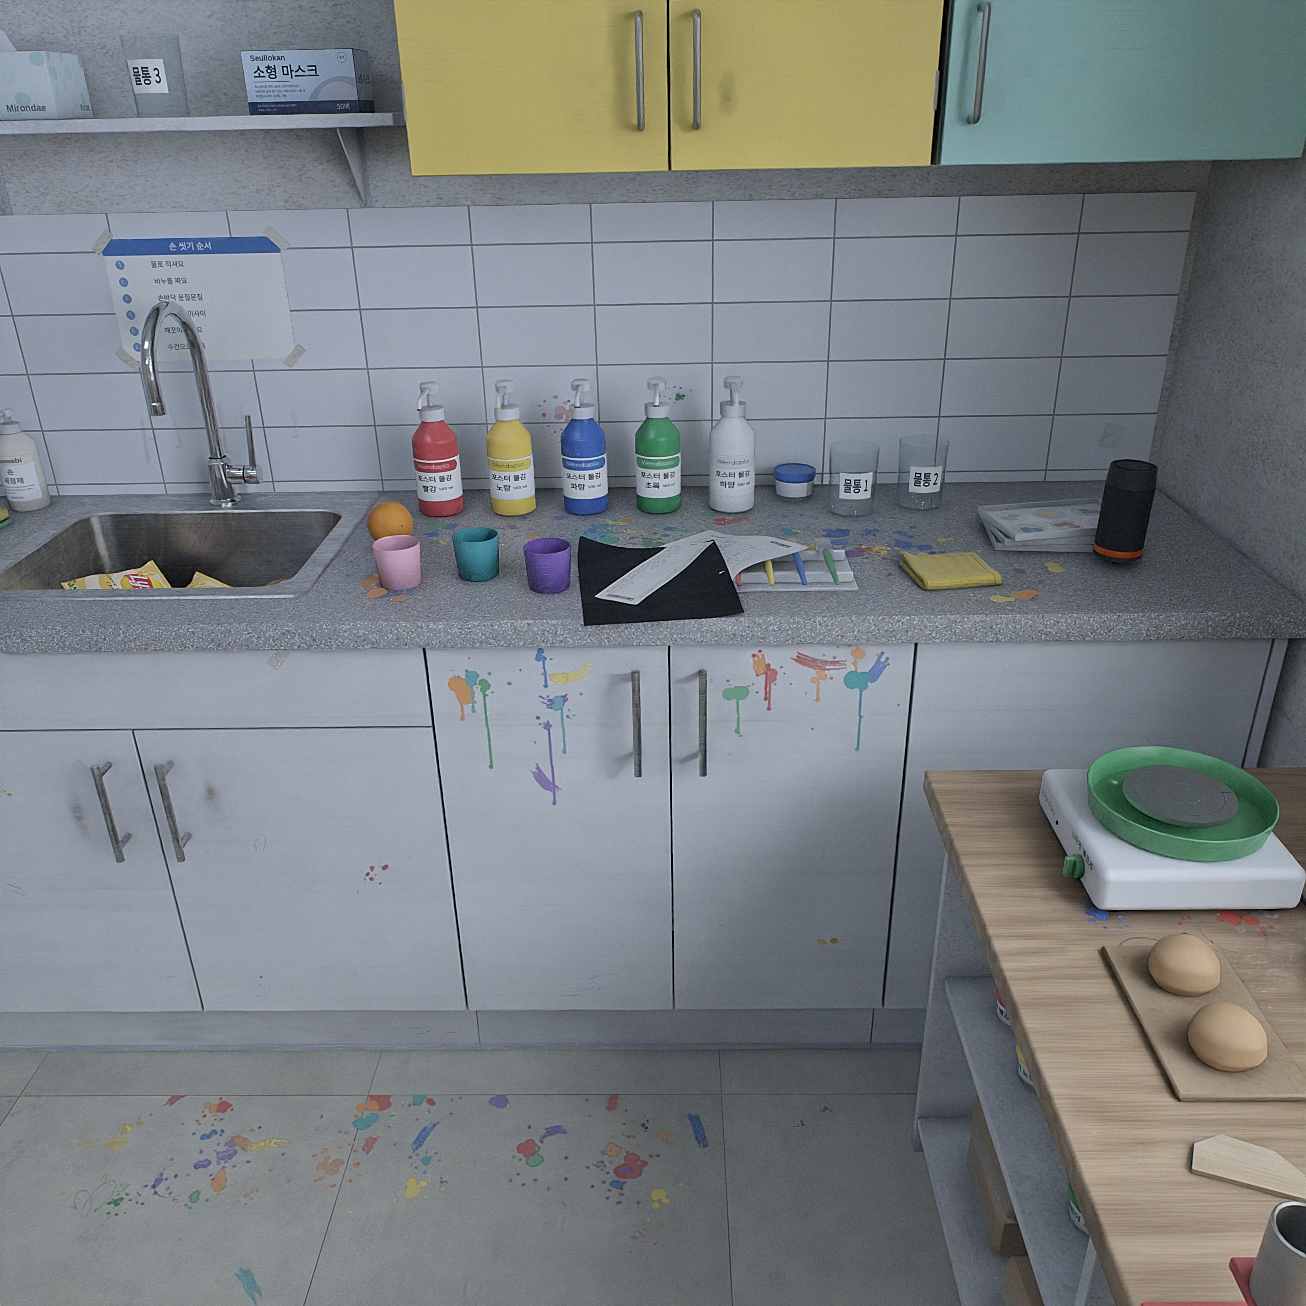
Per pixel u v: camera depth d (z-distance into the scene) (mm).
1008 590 1582
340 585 1648
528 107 1481
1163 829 1256
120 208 1864
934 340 1928
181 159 1830
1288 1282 712
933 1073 1715
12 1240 1680
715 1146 1807
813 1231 1667
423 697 1620
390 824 1718
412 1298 1585
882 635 1523
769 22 1434
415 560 1619
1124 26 1430
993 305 1901
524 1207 1714
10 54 1634
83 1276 1625
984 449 2010
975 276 1881
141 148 1824
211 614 1561
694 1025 1972
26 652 1554
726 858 1736
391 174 1835
